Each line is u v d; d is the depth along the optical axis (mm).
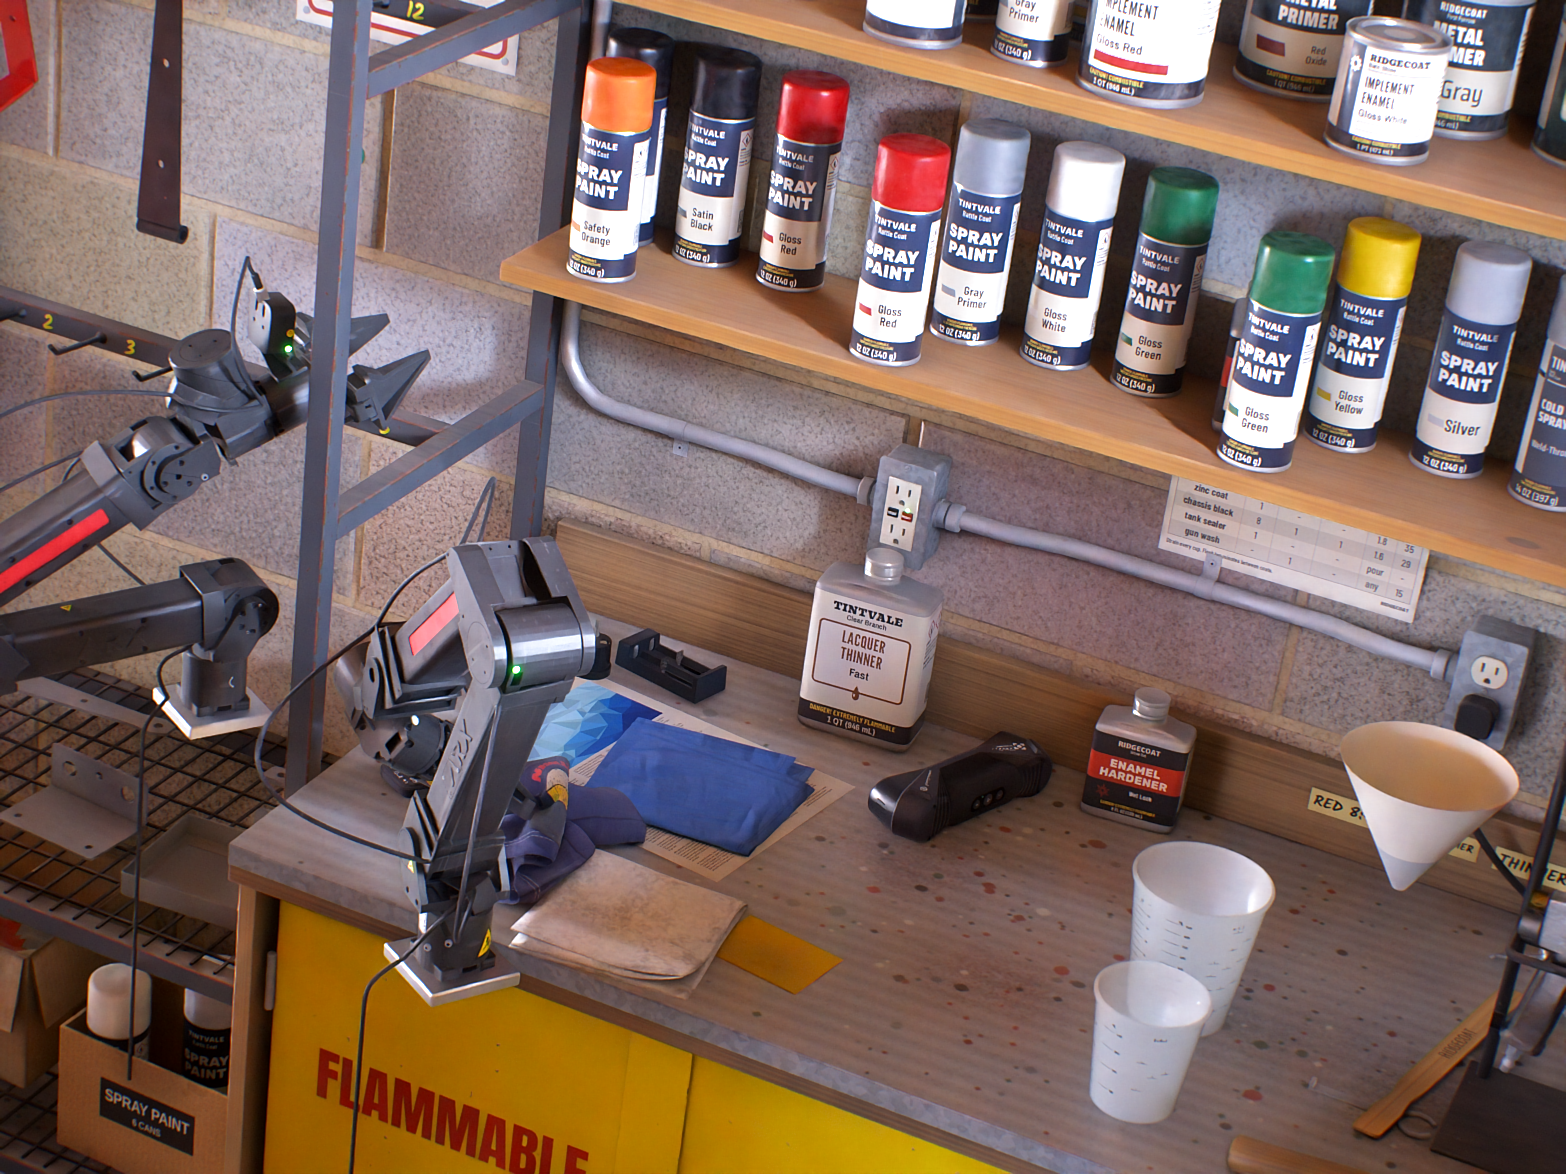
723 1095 2693
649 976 2656
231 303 3346
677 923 2729
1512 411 2790
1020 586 3064
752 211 3043
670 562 3202
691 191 2970
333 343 2749
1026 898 2860
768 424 3119
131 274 3389
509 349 3217
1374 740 2637
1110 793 2992
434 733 2678
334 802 2864
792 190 2921
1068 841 2962
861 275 2816
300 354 2875
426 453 2995
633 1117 2739
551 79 3082
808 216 2932
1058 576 3042
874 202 2781
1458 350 2708
